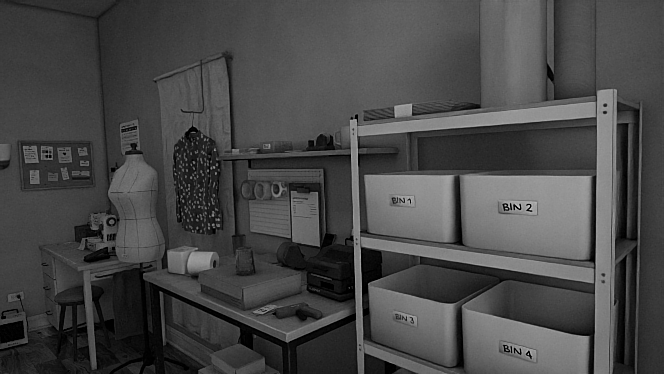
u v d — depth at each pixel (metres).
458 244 1.152
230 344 2.711
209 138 2.461
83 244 3.471
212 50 2.625
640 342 1.176
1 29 3.501
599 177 0.890
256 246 2.450
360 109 1.826
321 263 1.604
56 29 3.785
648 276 1.152
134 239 2.696
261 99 2.312
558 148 1.288
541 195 0.972
